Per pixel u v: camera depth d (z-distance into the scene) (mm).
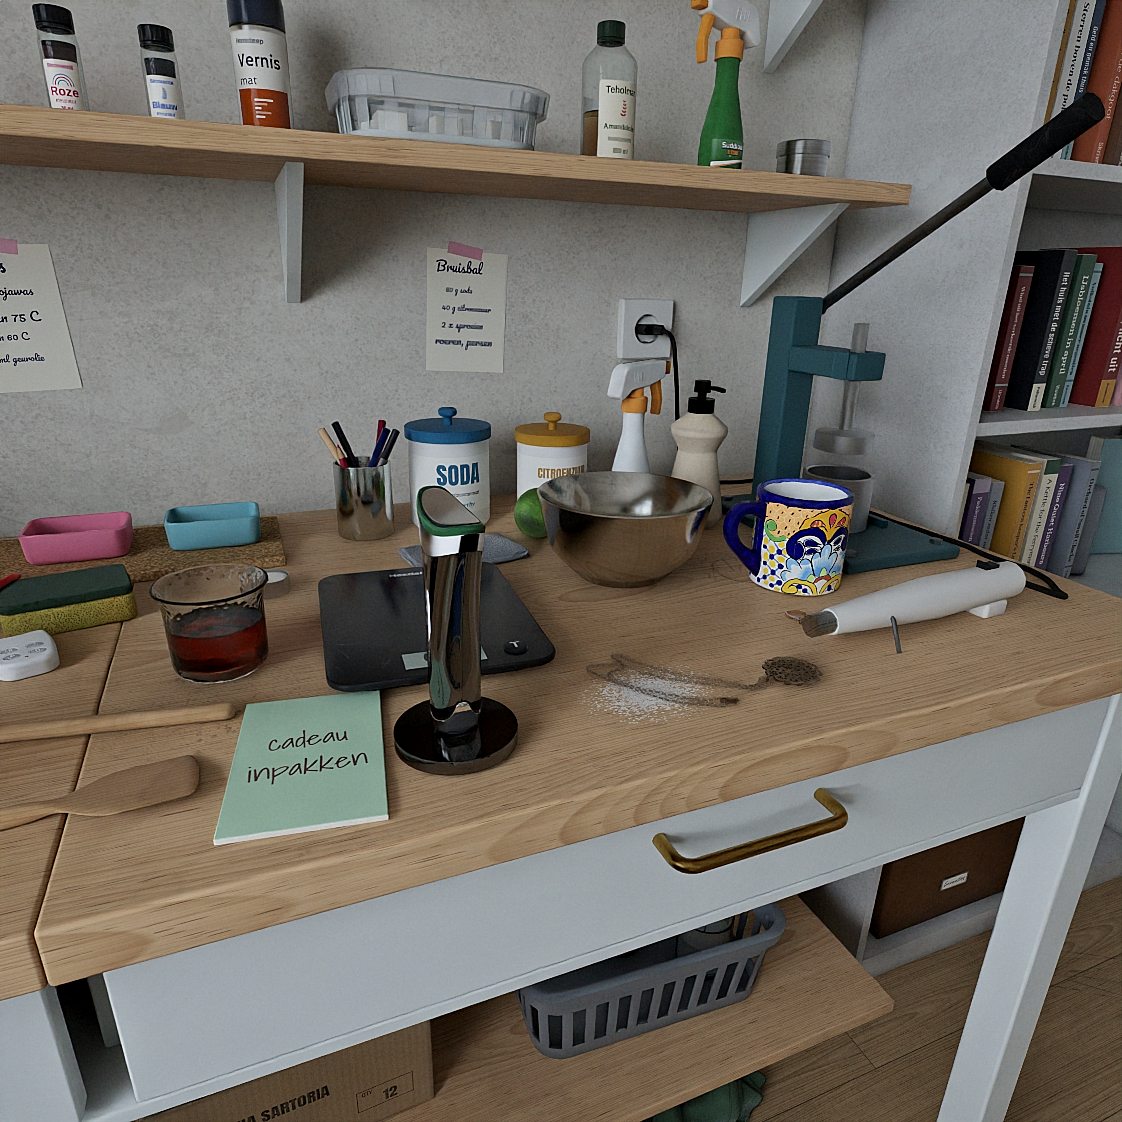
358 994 471
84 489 881
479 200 941
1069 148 983
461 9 865
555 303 1022
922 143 991
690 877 555
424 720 494
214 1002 432
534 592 731
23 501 861
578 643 631
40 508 870
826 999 1070
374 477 840
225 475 935
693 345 1124
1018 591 695
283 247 834
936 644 644
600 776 462
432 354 981
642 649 623
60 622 622
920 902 1371
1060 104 948
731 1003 1051
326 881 396
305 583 740
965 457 995
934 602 640
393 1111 906
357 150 681
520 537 886
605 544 694
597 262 1025
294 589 725
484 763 459
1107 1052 1261
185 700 534
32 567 733
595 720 521
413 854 411
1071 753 703
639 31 947
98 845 398
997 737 647
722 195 877
